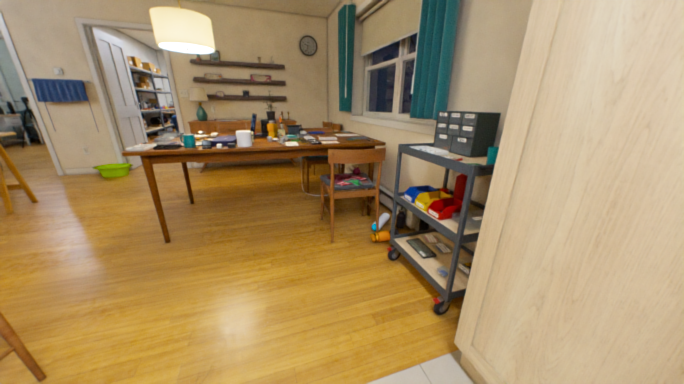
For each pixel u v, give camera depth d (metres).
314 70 4.311
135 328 1.219
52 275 1.578
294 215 2.476
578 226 0.570
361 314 1.320
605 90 0.504
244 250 1.876
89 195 2.915
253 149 1.879
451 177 1.748
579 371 0.596
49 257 1.758
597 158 0.526
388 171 2.618
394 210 1.670
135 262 1.718
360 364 1.066
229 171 4.020
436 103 1.639
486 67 1.404
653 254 0.462
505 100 1.315
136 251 1.843
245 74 4.000
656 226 0.455
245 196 2.958
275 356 1.094
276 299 1.412
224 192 3.079
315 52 4.185
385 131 2.598
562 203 0.596
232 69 3.920
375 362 1.075
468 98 1.543
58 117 3.450
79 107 3.486
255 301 1.396
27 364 0.942
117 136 3.753
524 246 0.696
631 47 0.464
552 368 0.655
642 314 0.484
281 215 2.471
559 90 0.580
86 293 1.435
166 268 1.661
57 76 3.313
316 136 2.566
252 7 3.719
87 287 1.481
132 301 1.383
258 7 3.716
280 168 4.253
